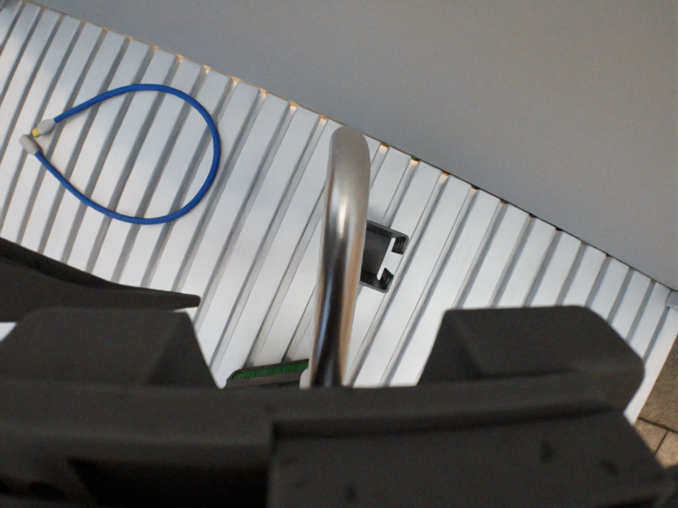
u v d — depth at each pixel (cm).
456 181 36.2
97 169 36.5
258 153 36.0
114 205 37.1
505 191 33.4
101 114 35.7
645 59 10.9
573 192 25.6
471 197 37.5
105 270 36.5
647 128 14.3
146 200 36.9
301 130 35.9
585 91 14.3
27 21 35.2
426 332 36.8
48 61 35.4
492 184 33.2
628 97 13.2
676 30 9.1
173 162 36.0
